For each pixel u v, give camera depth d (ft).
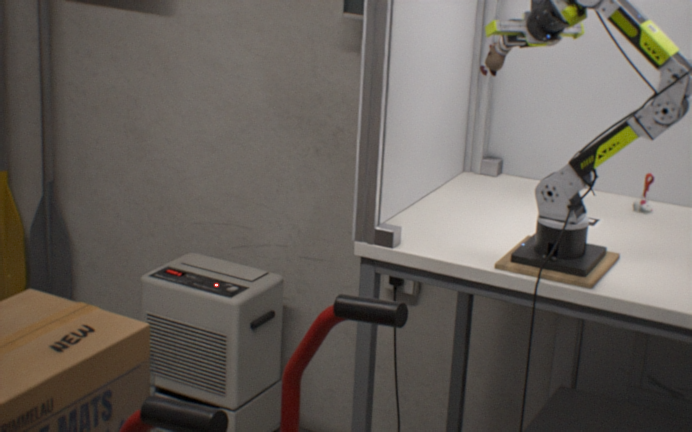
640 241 8.118
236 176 11.218
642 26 6.929
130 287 12.201
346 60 10.350
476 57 9.134
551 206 7.451
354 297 5.057
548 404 8.937
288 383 5.327
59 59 11.868
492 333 10.363
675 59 6.943
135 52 11.402
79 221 12.299
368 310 4.984
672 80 6.925
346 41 10.302
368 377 8.145
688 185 8.821
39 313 6.774
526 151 9.300
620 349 9.846
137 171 11.766
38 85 12.086
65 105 11.985
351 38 10.272
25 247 12.760
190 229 11.640
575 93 9.009
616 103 8.893
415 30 8.099
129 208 11.937
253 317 10.543
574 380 10.108
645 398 9.840
